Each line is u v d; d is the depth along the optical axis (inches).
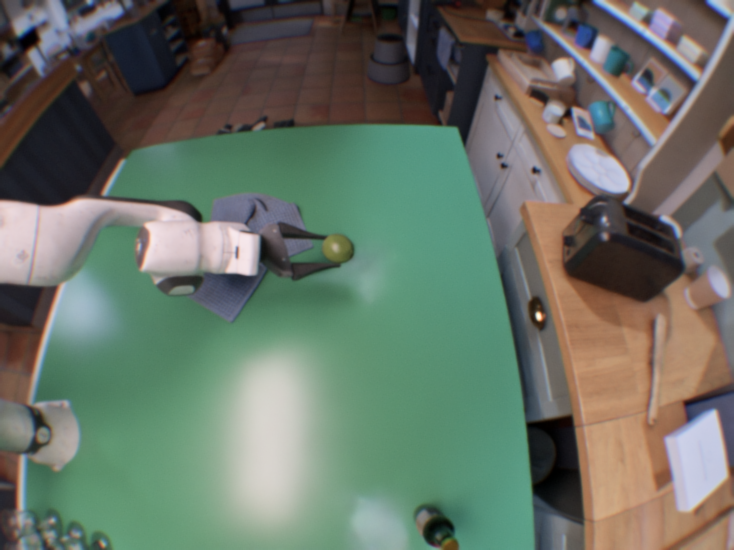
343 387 25.22
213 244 18.11
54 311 28.31
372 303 28.52
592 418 21.23
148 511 19.99
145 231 15.81
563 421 53.10
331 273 29.92
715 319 24.51
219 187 35.48
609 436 20.44
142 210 17.82
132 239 32.38
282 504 21.03
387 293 28.95
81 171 73.20
